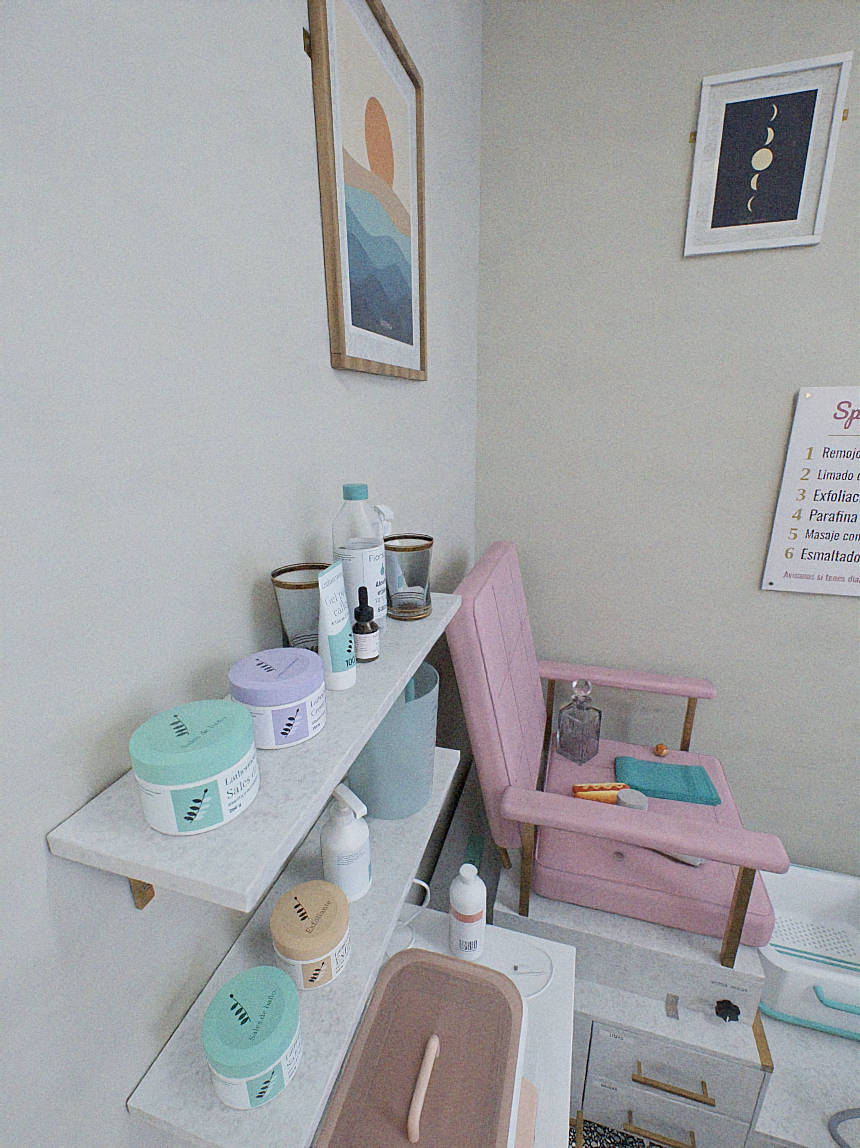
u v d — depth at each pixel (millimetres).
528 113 1369
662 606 1645
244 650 583
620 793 1246
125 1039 459
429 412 1169
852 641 1518
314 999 544
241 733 381
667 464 1521
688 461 1503
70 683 383
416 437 1096
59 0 337
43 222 339
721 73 1237
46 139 336
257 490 583
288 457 637
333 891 597
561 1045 844
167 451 454
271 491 609
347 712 520
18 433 335
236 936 610
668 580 1616
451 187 1196
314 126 634
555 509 1652
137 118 399
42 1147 389
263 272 562
